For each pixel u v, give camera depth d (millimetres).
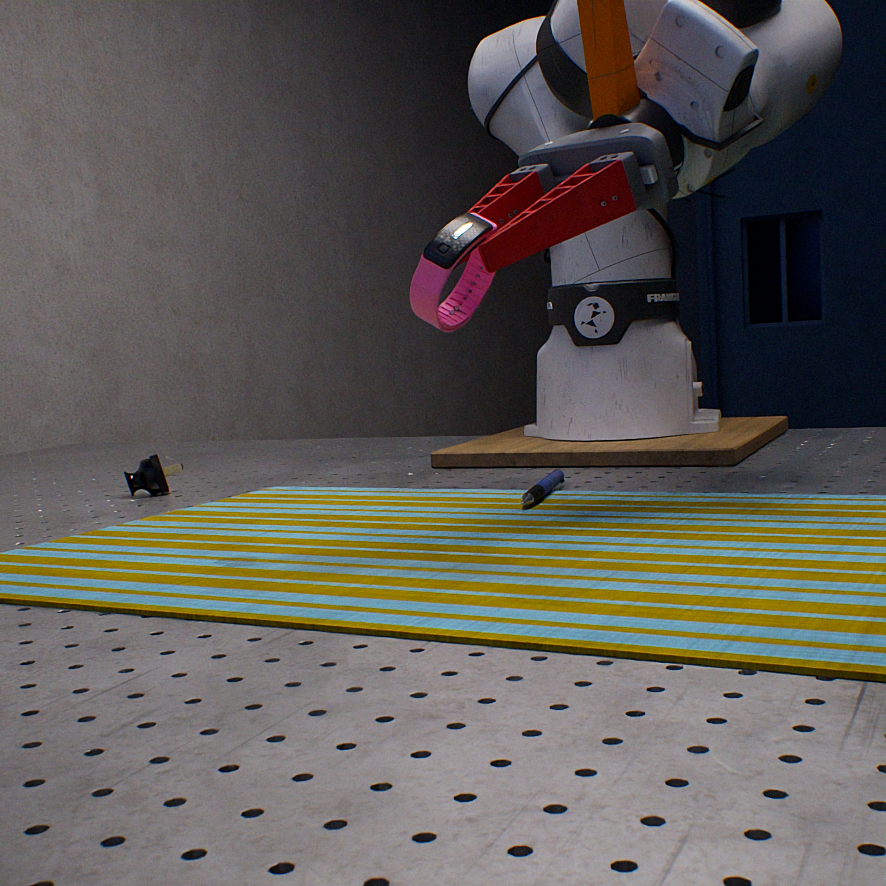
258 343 2098
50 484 1108
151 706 406
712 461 934
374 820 299
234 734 371
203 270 1954
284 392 2174
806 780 308
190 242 1923
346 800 313
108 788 334
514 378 3238
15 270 1576
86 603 565
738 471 898
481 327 3031
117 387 1756
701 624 456
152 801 322
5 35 1568
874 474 838
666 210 1056
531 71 1041
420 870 270
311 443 1359
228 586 583
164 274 1861
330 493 900
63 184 1661
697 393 1086
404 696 399
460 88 2929
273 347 2142
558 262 1064
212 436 1969
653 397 1040
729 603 486
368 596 541
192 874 276
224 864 280
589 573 560
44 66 1632
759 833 281
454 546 650
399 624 486
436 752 344
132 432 1785
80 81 1696
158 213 1850
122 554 692
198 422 1935
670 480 873
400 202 2619
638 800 302
